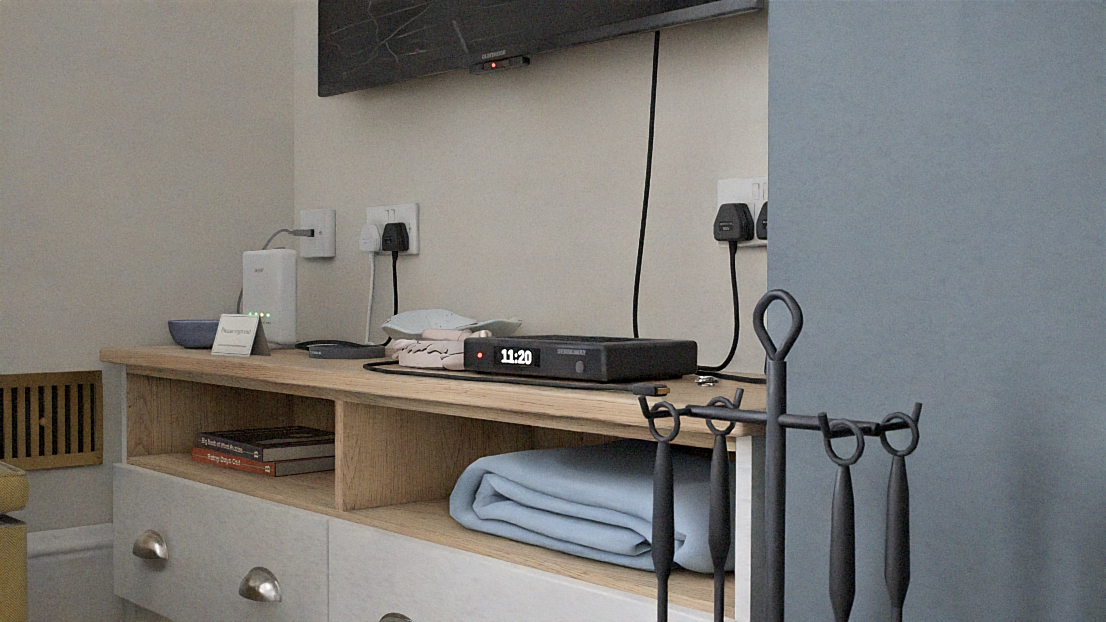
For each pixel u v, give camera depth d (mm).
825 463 1040
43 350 2116
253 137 2366
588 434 1772
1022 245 909
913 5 972
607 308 1798
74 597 2138
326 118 2338
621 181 1774
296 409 2354
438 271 2091
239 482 1885
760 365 1596
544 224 1895
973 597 942
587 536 1355
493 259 1984
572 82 1845
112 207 2189
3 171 2066
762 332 918
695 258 1674
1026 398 909
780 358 907
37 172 2103
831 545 832
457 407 1466
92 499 2176
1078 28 876
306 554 1684
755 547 1152
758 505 1154
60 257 2131
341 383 1586
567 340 1477
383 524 1581
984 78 929
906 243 980
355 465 1661
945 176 955
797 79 1055
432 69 1955
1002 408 923
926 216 967
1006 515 921
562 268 1867
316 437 2072
